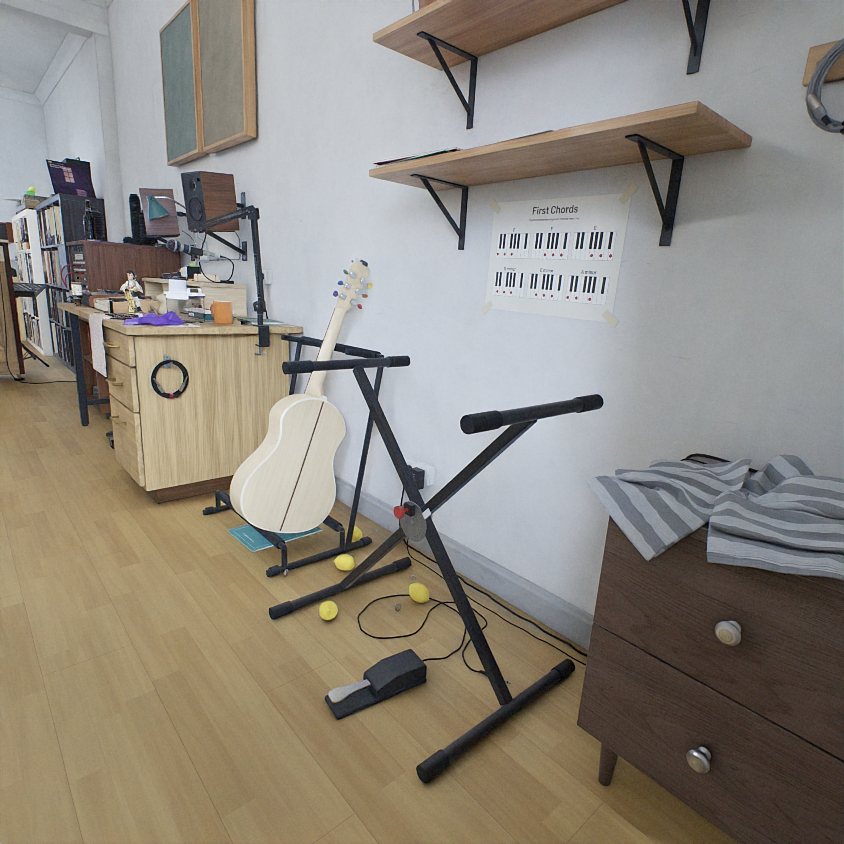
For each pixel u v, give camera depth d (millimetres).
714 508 805
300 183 2293
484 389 1636
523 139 1115
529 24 1297
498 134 1478
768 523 759
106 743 1079
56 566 1707
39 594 1556
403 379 1929
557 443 1458
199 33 2728
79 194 4517
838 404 979
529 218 1434
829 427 993
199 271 3027
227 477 2389
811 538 721
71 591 1579
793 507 777
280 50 2281
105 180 4360
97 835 903
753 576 746
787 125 984
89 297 2739
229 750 1080
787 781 746
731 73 1041
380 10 1776
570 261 1356
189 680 1260
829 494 780
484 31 1345
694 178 1115
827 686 695
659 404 1230
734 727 791
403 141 1772
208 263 3194
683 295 1160
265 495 1751
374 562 1494
